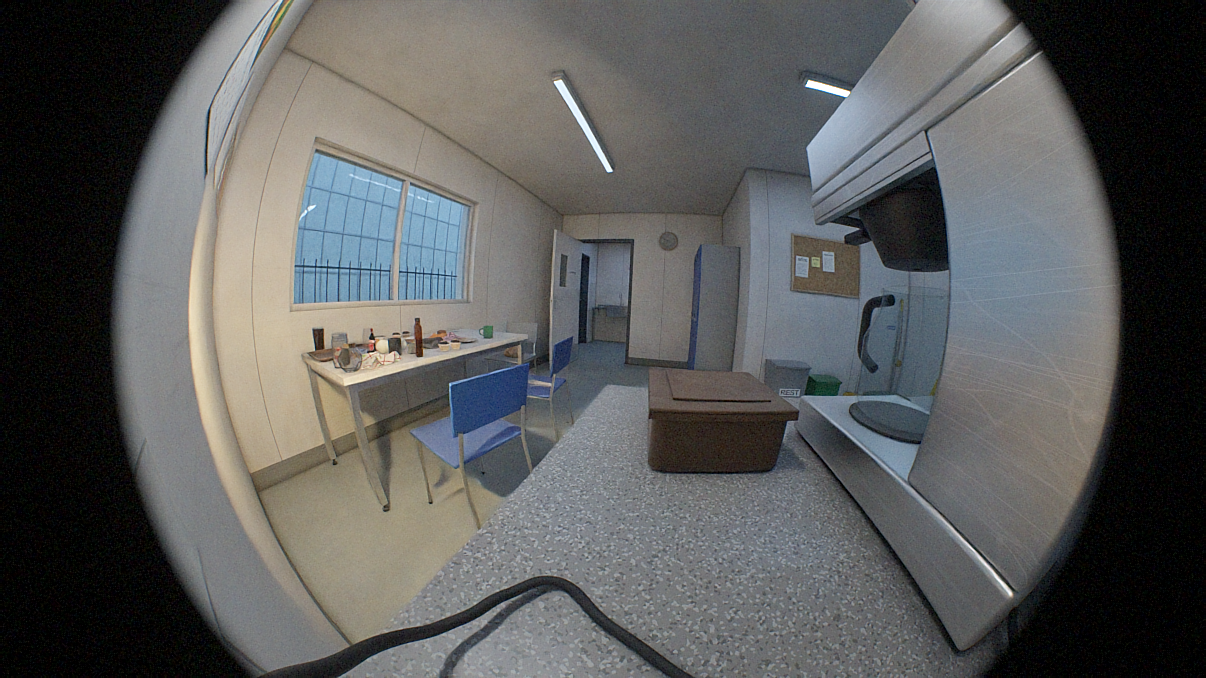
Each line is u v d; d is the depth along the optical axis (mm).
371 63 694
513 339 2055
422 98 1204
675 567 135
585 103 1577
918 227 147
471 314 2569
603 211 4289
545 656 67
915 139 92
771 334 2443
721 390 286
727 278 2912
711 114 1587
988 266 55
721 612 95
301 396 880
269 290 671
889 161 129
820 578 100
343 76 664
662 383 319
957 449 68
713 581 120
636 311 4427
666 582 123
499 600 89
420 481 1160
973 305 70
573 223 4514
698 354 3065
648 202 3750
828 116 1213
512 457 1613
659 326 4370
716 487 225
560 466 256
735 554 141
